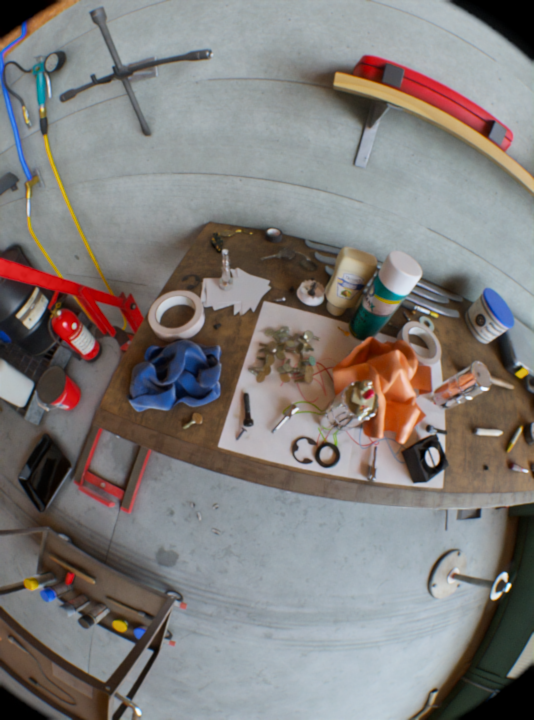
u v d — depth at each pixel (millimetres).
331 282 428
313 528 989
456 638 479
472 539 873
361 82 144
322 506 1040
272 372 419
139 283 961
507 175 223
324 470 347
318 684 483
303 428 377
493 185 266
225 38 172
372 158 361
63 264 934
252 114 339
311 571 883
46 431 1101
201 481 1076
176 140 413
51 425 1122
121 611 618
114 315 1276
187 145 424
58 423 1134
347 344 453
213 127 377
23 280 415
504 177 232
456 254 468
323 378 418
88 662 412
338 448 359
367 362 401
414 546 910
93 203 605
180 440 358
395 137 298
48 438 1061
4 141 295
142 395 350
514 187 232
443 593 702
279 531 981
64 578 640
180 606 696
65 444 1085
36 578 511
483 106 129
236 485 1077
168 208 605
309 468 348
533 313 456
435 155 291
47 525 850
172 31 143
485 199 306
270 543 952
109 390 387
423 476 306
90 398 1222
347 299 436
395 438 337
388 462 352
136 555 869
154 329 419
